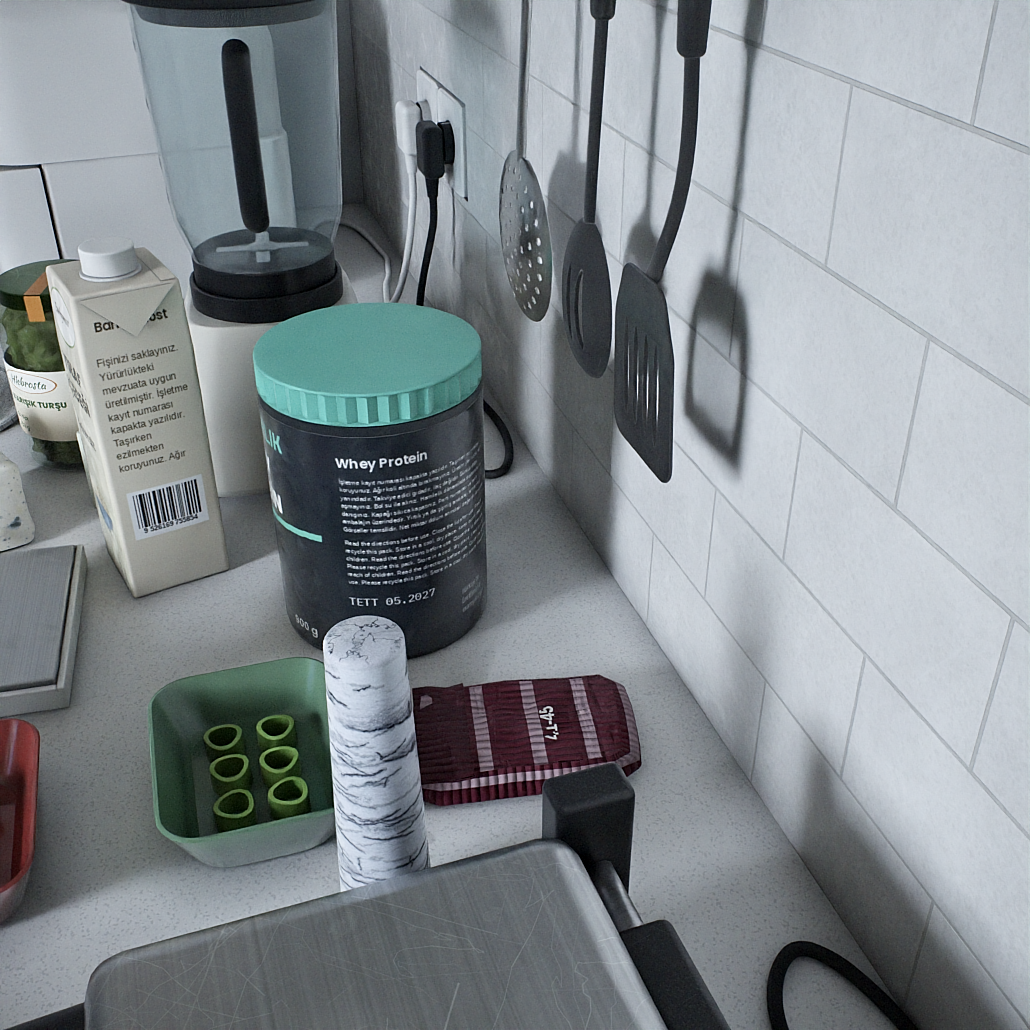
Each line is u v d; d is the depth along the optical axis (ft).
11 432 3.306
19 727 2.096
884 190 1.451
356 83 4.800
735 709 2.152
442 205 3.707
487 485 3.049
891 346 1.491
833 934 1.860
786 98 1.635
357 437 2.145
